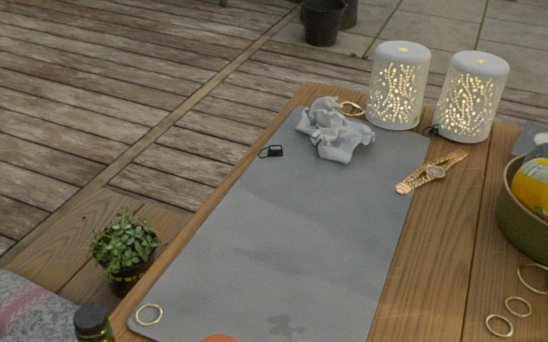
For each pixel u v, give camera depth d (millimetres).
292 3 3725
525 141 881
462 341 585
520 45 3225
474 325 603
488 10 3737
